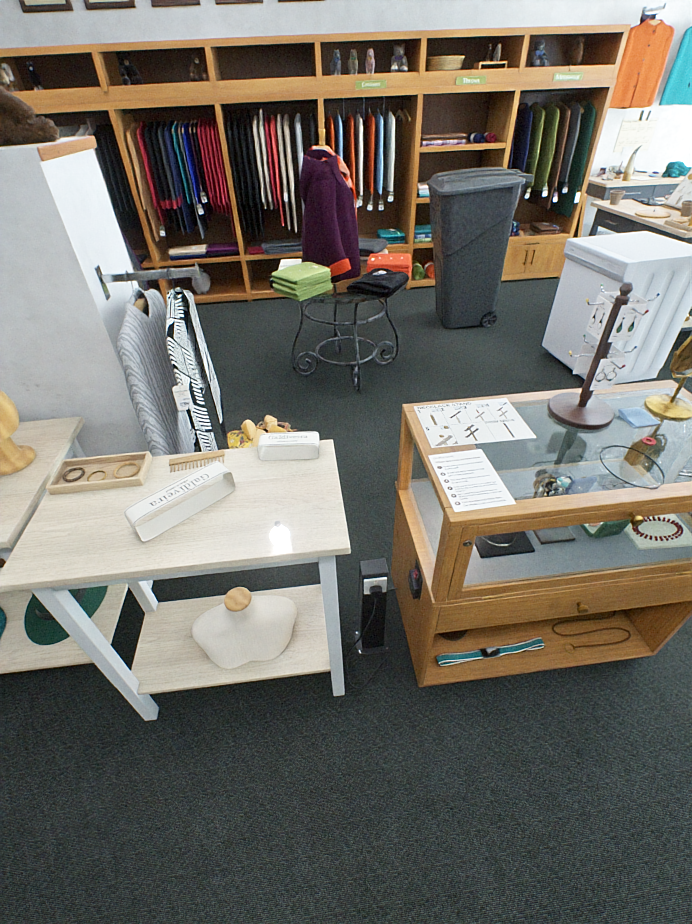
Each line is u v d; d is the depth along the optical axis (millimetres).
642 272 2666
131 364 1292
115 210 4241
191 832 1320
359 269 2977
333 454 1262
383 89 3750
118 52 3498
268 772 1433
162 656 1524
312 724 1539
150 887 1229
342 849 1278
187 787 1409
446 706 1568
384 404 3109
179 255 4444
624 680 1612
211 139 3925
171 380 1599
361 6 3975
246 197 4215
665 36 4159
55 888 1233
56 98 3562
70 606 1111
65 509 1129
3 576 973
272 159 4192
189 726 1548
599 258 2814
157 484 1190
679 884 1192
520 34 3620
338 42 3909
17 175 1085
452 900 1187
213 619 1477
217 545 1019
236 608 1407
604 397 1376
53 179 1131
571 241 3024
